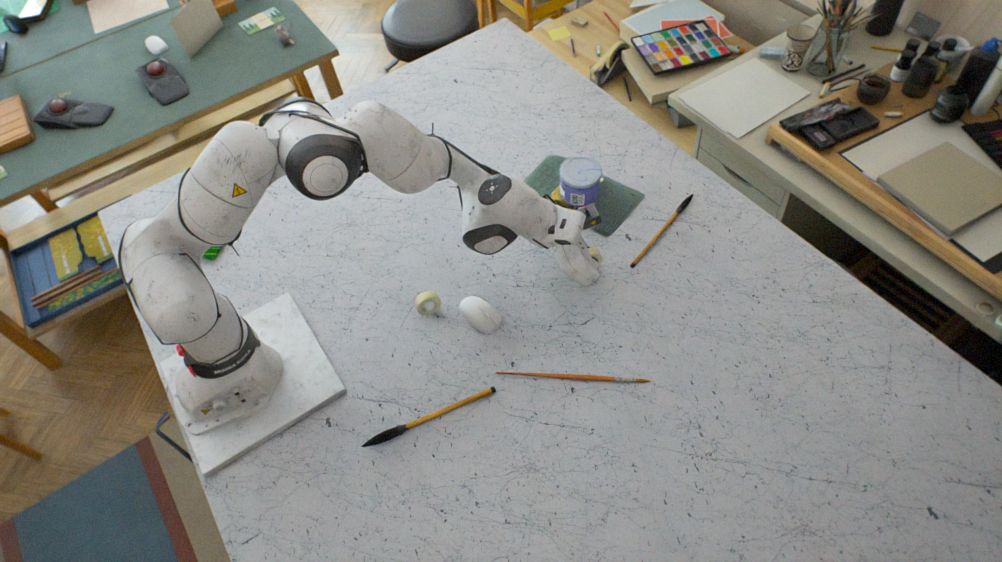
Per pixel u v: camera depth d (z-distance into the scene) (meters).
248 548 1.169
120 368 2.517
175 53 2.386
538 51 1.951
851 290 1.350
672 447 1.195
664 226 1.488
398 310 1.443
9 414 2.423
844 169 1.689
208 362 1.215
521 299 1.425
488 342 1.369
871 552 1.057
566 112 1.774
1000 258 1.480
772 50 2.038
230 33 2.426
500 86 1.872
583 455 1.204
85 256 2.606
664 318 1.358
